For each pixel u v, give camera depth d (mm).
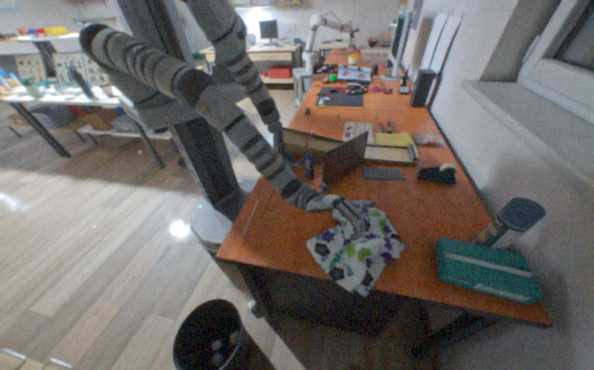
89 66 2241
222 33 551
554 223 506
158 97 721
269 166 558
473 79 911
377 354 997
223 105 496
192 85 479
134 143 2770
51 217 1813
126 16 761
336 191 804
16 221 1800
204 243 1244
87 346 1086
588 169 426
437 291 515
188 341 920
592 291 419
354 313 881
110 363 1027
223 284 1290
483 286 493
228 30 563
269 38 3855
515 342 573
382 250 558
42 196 2038
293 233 668
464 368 763
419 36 1767
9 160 2611
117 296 1271
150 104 720
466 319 627
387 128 1164
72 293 1300
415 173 859
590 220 435
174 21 868
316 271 570
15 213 1877
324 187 622
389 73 1924
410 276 546
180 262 1420
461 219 673
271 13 3740
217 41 567
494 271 496
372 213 664
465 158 905
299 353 1017
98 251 1523
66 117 2820
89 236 1632
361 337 1051
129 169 2311
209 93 492
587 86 560
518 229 494
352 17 3524
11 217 1841
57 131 3211
